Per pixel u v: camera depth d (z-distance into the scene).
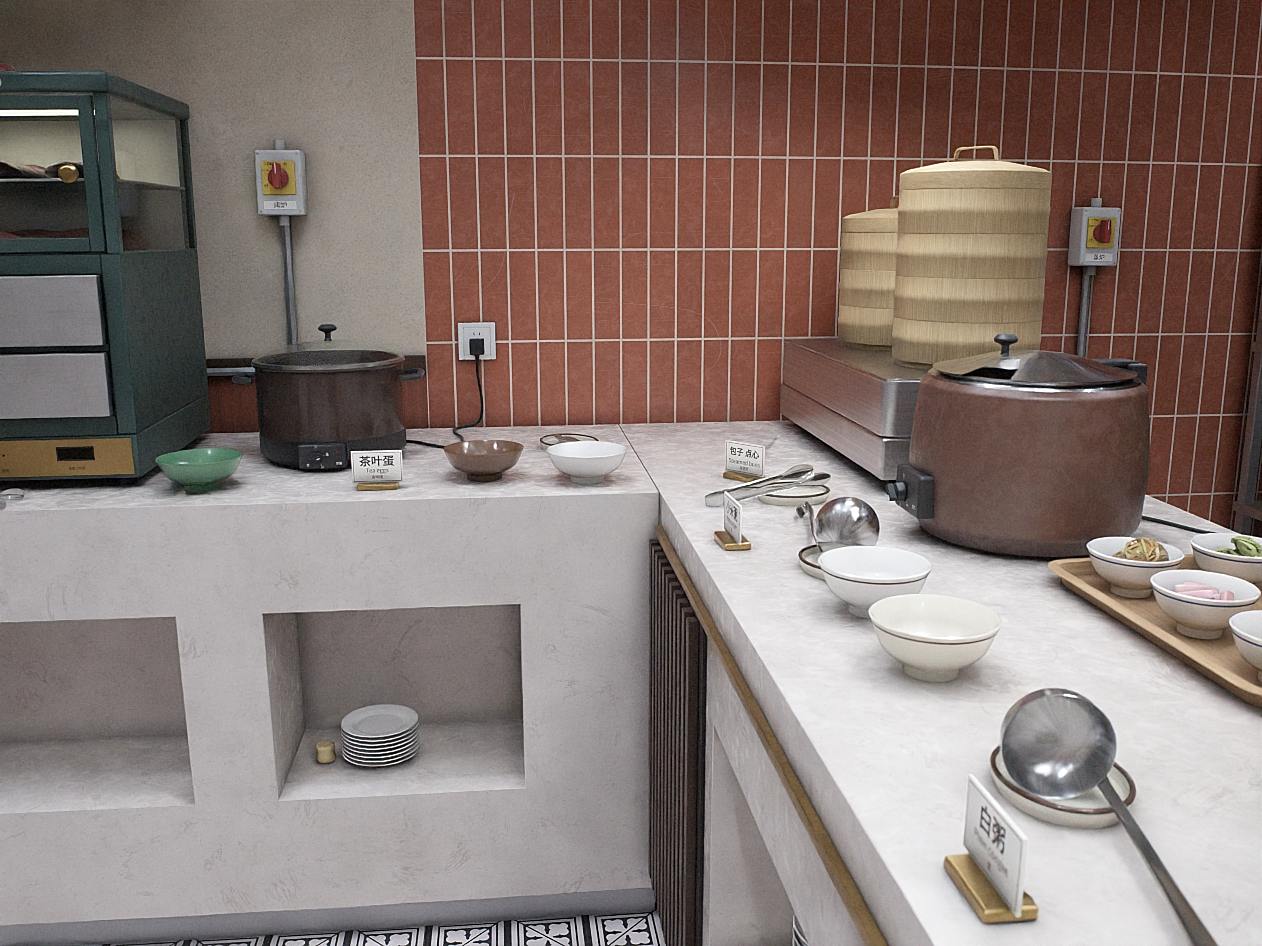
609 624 1.997
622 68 2.489
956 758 0.966
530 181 2.519
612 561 1.972
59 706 2.218
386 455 1.973
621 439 2.441
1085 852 0.816
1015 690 1.108
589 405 2.646
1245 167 2.706
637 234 2.572
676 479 2.051
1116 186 2.679
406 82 2.442
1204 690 1.103
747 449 2.032
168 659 2.223
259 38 2.387
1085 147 2.649
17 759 2.144
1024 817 0.867
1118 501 1.514
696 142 2.543
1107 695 1.094
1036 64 2.593
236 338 2.518
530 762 2.037
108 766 2.120
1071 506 1.496
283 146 2.407
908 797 0.900
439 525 1.921
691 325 2.633
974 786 0.785
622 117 2.512
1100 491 1.496
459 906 2.118
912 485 1.619
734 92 2.528
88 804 1.977
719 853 1.537
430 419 2.609
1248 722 1.030
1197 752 0.972
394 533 1.915
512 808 2.053
